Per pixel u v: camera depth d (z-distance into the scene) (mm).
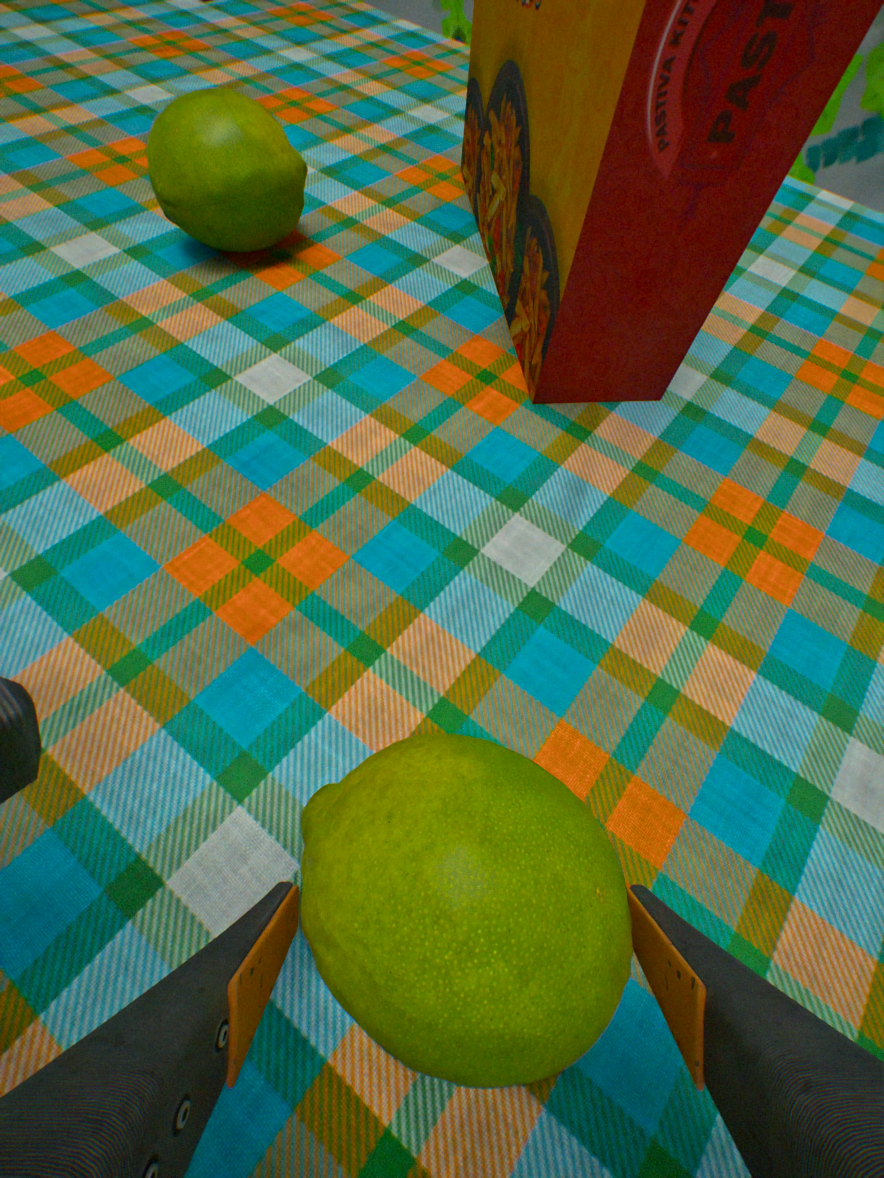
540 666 155
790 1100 55
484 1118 105
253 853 124
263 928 85
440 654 154
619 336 187
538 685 152
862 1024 118
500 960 73
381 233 265
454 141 326
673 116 130
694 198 148
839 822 140
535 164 183
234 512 172
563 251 166
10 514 163
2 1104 50
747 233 160
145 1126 52
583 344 188
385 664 150
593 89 137
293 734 138
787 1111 55
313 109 330
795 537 189
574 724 147
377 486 183
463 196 292
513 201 212
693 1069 73
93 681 140
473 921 74
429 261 256
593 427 208
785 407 226
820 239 307
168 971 111
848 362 247
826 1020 118
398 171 299
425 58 392
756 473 204
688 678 157
